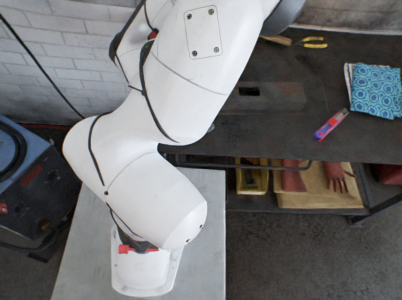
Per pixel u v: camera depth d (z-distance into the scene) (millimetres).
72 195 1261
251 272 1581
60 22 1229
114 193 393
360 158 927
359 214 1612
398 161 937
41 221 1186
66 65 1441
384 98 1011
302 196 1592
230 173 1633
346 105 1033
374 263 1678
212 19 287
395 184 1955
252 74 1058
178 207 379
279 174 1634
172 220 375
